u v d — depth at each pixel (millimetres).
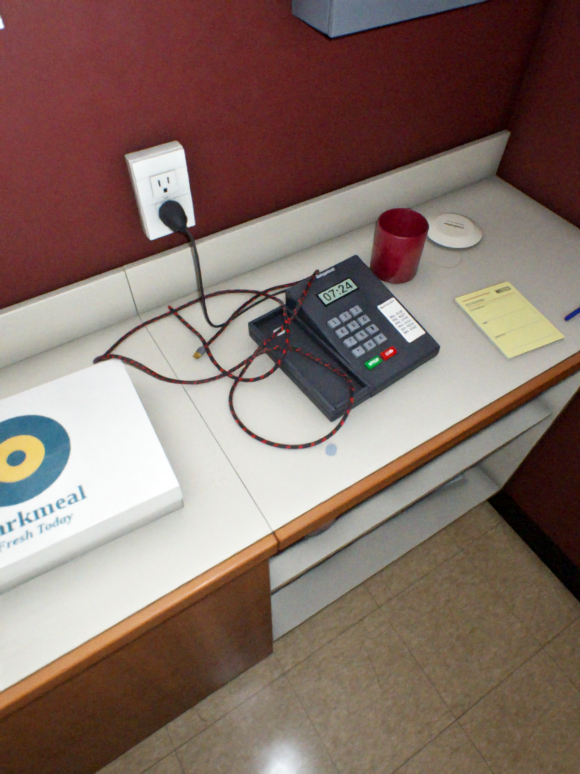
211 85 647
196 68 623
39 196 629
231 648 974
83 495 564
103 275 745
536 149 981
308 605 1300
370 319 764
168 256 775
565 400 1150
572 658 1340
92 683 676
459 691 1293
